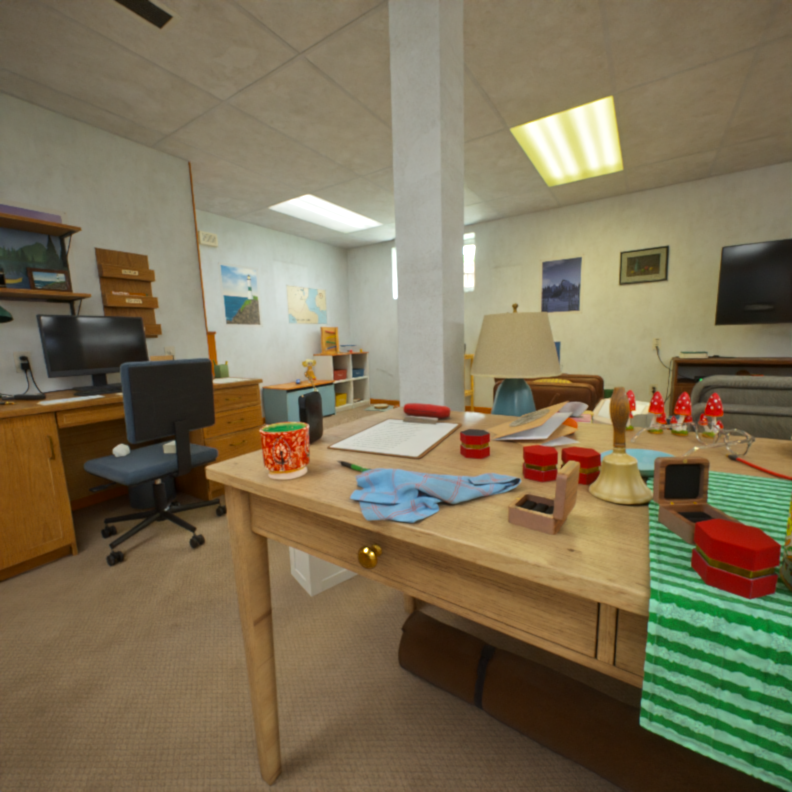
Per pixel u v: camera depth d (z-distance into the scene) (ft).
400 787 2.754
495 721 3.205
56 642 4.205
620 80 6.630
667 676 1.106
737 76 6.616
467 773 2.830
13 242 6.685
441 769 2.861
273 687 2.737
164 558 5.794
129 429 5.368
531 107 7.344
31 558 5.510
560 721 2.836
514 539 1.466
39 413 5.465
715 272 11.212
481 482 1.931
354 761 2.933
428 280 4.114
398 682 3.594
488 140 8.543
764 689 0.988
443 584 1.692
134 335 7.789
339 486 2.047
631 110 7.542
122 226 8.046
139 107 6.990
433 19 3.687
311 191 11.166
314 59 5.921
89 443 7.696
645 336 12.376
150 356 7.895
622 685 3.497
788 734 0.974
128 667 3.850
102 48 5.581
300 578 5.048
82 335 7.094
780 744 0.986
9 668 3.880
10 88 6.377
